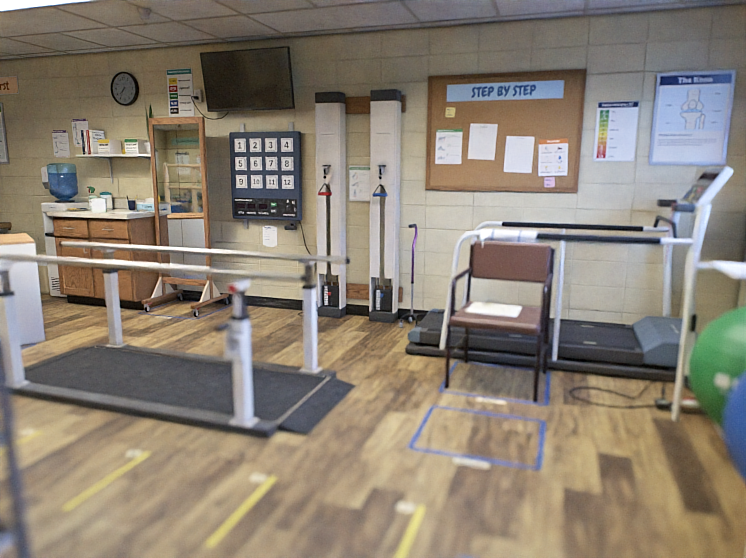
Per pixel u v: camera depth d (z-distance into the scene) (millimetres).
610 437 2816
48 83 5838
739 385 2043
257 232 5370
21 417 2998
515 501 2261
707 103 4012
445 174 4692
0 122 6128
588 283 4498
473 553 1950
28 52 5598
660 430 2895
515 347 3889
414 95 4668
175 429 2873
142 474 2444
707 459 2602
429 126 4655
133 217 5118
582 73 4222
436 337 4058
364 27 4548
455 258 3847
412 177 4797
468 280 3794
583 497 2292
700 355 2563
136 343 4301
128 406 3040
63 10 4127
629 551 1964
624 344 3820
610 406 3184
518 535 2048
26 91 5949
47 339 4387
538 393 3375
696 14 3944
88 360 3788
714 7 3903
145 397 3175
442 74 4566
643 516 2166
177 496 2280
